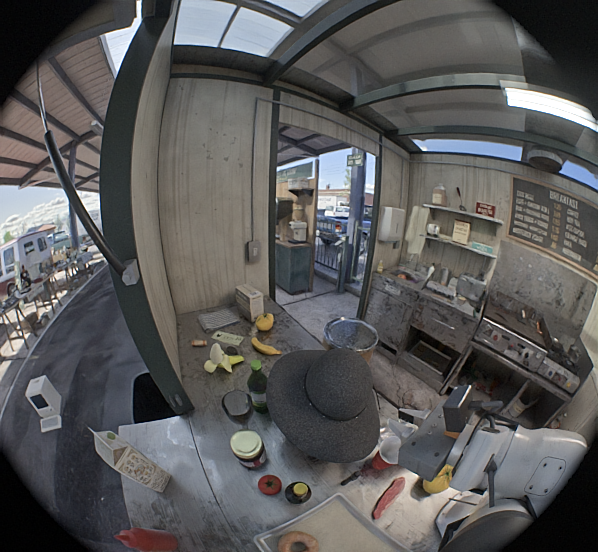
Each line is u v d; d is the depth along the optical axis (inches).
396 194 69.24
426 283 61.23
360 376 12.73
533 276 31.79
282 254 128.04
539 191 22.78
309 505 9.55
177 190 31.36
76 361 47.19
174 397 17.08
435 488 7.34
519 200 31.67
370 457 14.16
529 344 23.77
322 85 32.96
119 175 8.81
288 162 386.37
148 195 20.91
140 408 26.50
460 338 45.53
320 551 4.43
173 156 28.18
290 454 15.23
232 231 40.93
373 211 65.88
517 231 35.44
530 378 21.11
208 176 33.74
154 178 25.01
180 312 39.90
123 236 10.58
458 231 54.66
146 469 7.50
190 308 41.05
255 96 30.79
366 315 81.45
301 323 101.51
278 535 6.23
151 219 23.47
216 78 24.33
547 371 16.39
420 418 7.73
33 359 29.31
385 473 11.89
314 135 240.74
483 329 38.44
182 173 30.61
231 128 31.86
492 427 3.35
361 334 52.56
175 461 11.87
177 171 29.88
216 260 41.13
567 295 17.49
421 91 22.25
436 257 69.49
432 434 5.95
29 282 45.93
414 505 7.18
